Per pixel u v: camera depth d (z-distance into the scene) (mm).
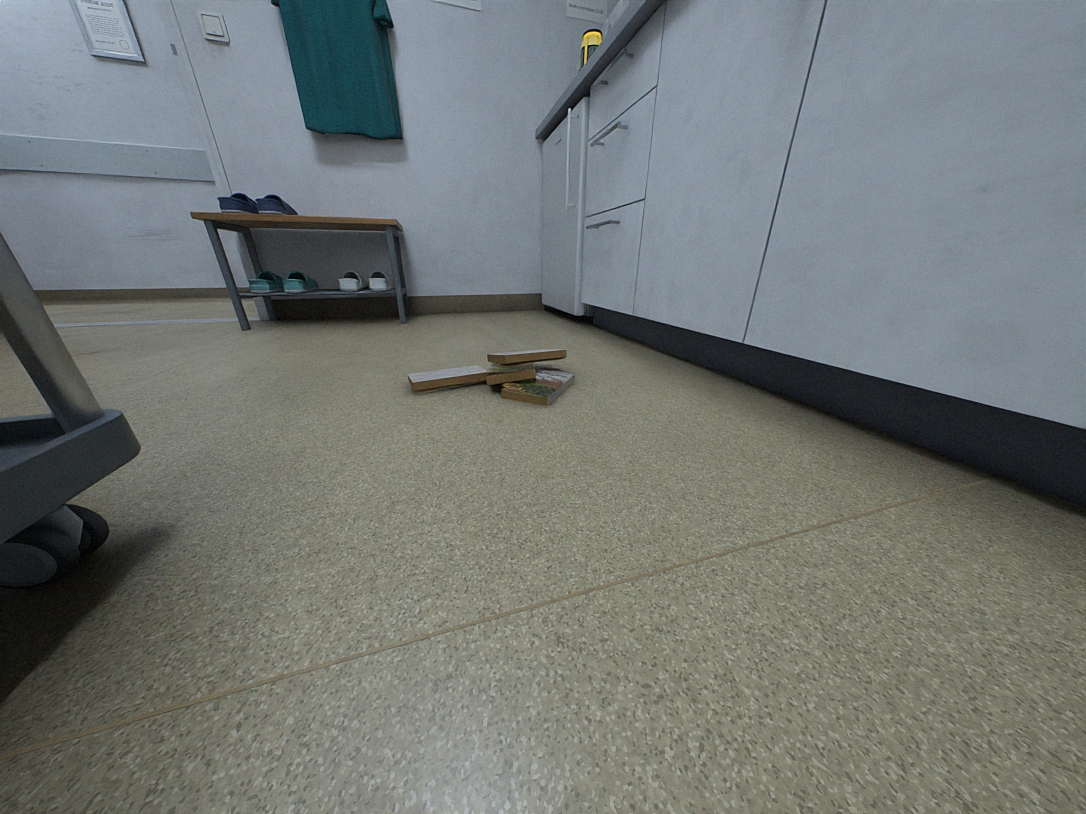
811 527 355
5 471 226
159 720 206
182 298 2507
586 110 1255
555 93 1691
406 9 1432
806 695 218
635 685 223
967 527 356
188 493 410
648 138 938
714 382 794
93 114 2069
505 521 364
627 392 732
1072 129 330
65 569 291
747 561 315
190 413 631
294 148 1494
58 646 247
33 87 1970
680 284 878
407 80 1516
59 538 287
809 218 564
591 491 412
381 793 178
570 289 1561
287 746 195
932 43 412
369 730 201
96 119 2079
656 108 894
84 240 2257
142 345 1162
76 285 2327
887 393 545
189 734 200
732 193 700
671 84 832
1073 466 389
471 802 174
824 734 200
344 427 576
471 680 225
